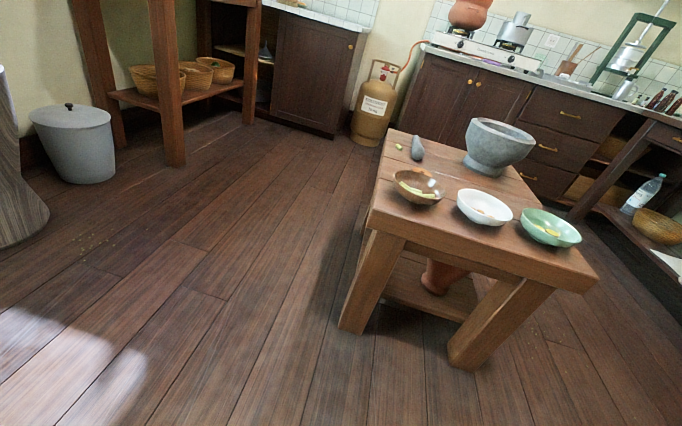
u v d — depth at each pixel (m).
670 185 2.069
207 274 1.047
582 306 1.400
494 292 0.844
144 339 0.820
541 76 1.895
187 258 1.083
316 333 0.959
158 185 1.393
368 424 0.778
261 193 1.542
